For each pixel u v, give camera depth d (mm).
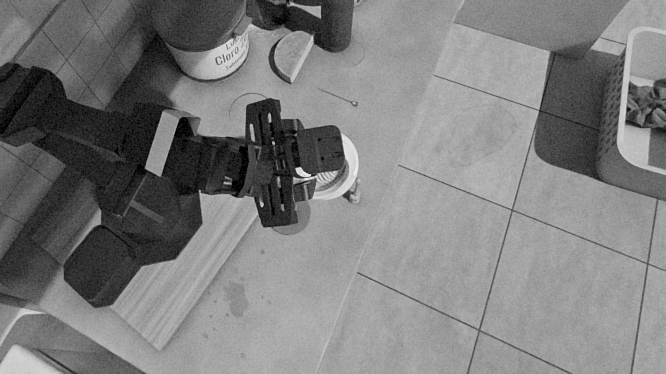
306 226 966
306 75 1126
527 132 1949
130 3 1087
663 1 2163
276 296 911
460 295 1701
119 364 1303
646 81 1992
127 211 858
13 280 976
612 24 2136
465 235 1792
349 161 668
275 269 934
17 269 986
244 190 511
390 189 1900
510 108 2004
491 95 2040
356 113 1068
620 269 1687
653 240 1719
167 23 1022
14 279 977
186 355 881
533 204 1818
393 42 1143
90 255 914
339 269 922
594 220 1770
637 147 1871
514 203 1827
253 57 1164
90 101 1080
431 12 1171
